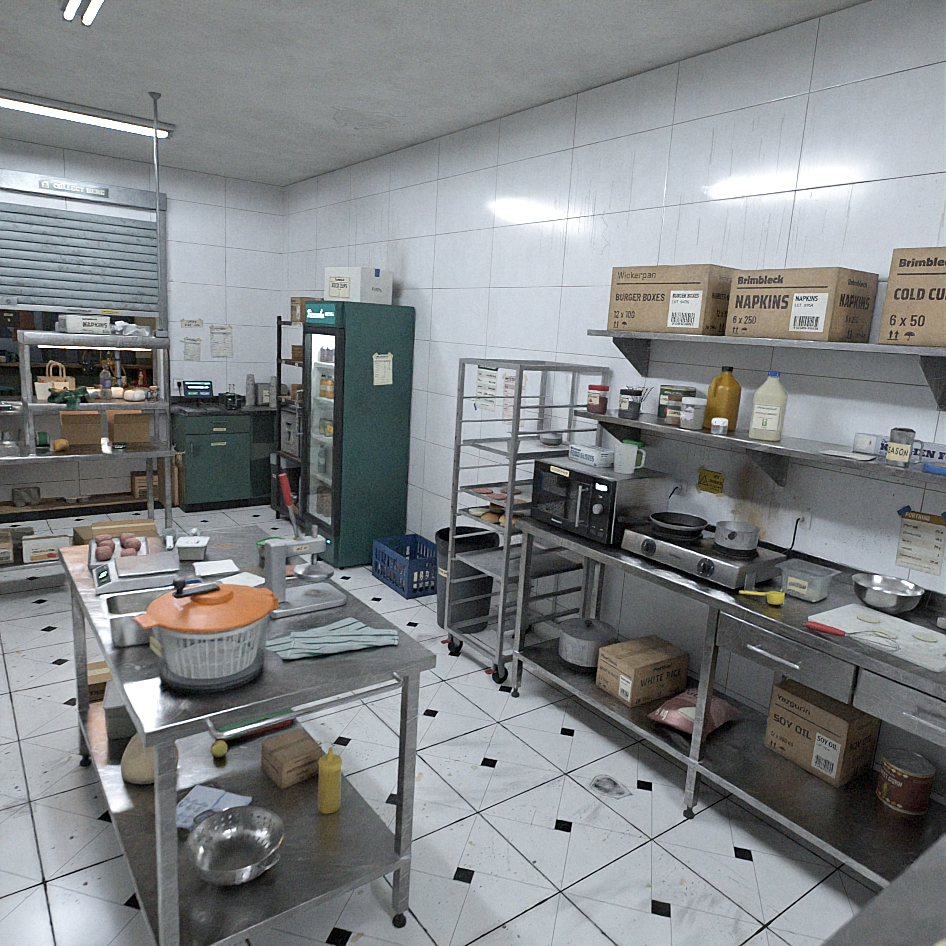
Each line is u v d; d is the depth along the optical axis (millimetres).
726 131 3019
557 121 3822
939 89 2377
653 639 3265
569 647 3306
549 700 3495
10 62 3752
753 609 2391
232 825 2093
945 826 2365
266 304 6966
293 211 6693
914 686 1981
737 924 2213
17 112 4739
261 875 1978
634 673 2970
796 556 2872
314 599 2239
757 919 2237
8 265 5651
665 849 2520
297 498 6209
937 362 2327
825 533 2790
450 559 3829
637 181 3417
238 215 6652
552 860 2433
